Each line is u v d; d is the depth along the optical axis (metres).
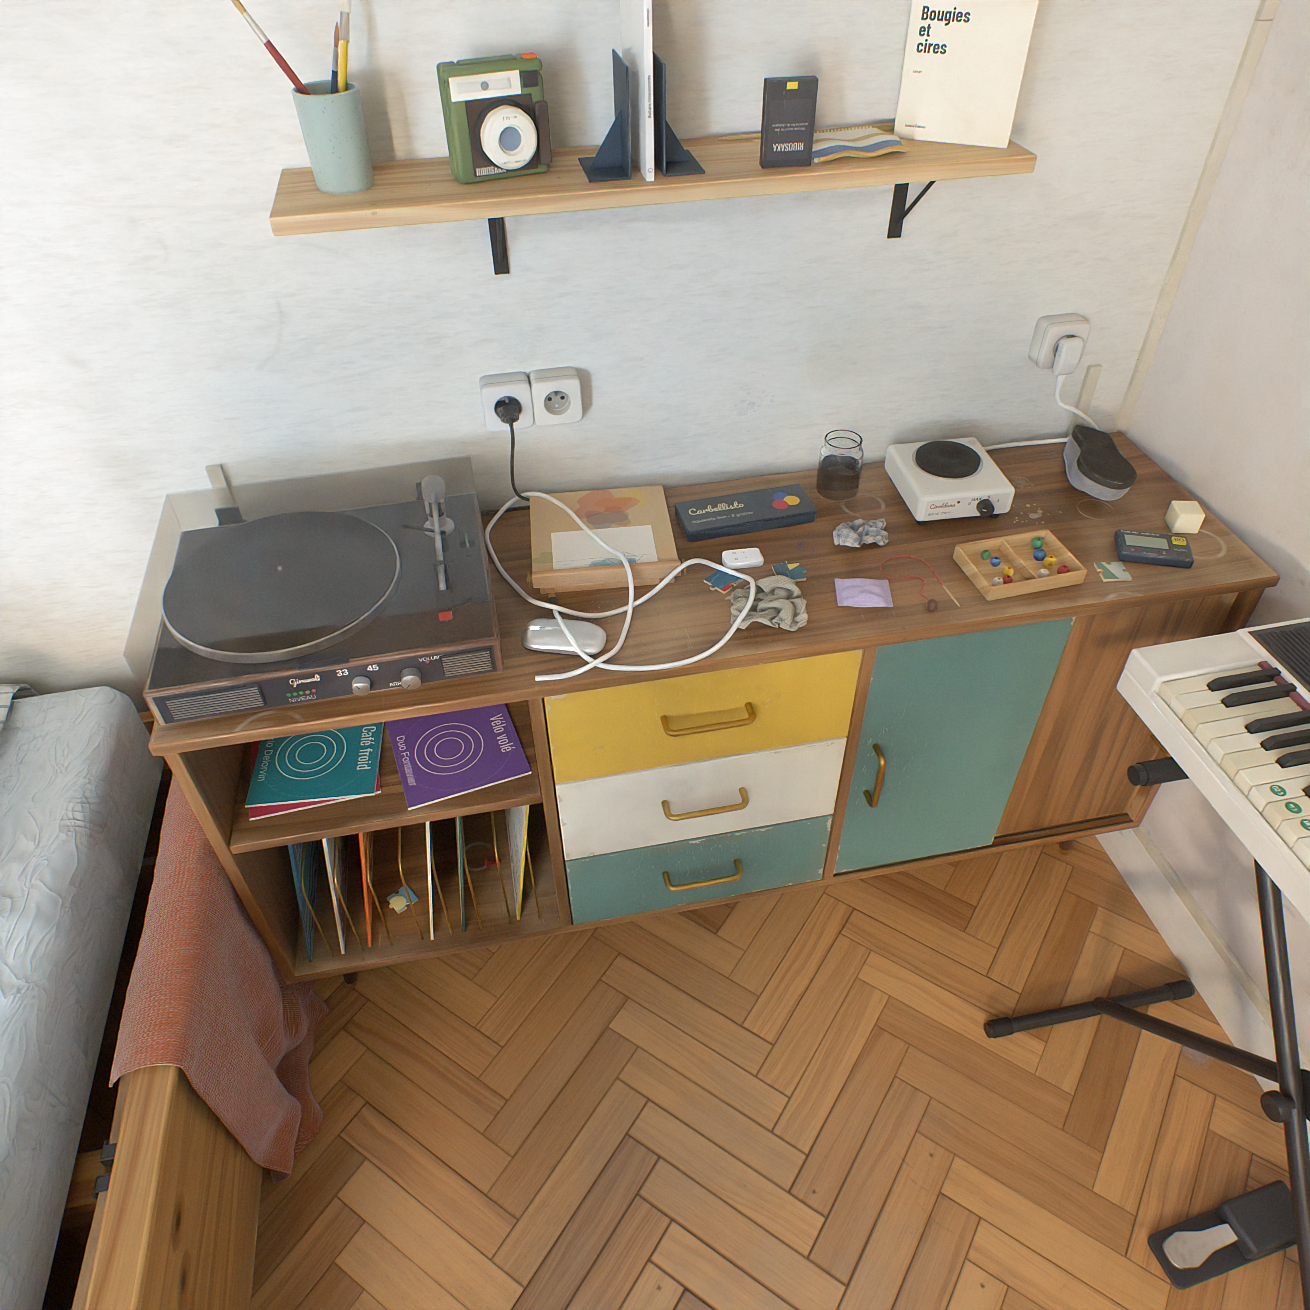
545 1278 1.399
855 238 1.379
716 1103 1.577
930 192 1.357
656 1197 1.475
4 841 1.314
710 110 1.230
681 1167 1.506
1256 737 1.089
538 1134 1.546
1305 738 1.077
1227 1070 1.603
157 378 1.317
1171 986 1.683
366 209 1.064
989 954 1.765
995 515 1.491
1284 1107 1.168
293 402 1.377
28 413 1.314
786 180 1.130
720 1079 1.605
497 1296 1.383
